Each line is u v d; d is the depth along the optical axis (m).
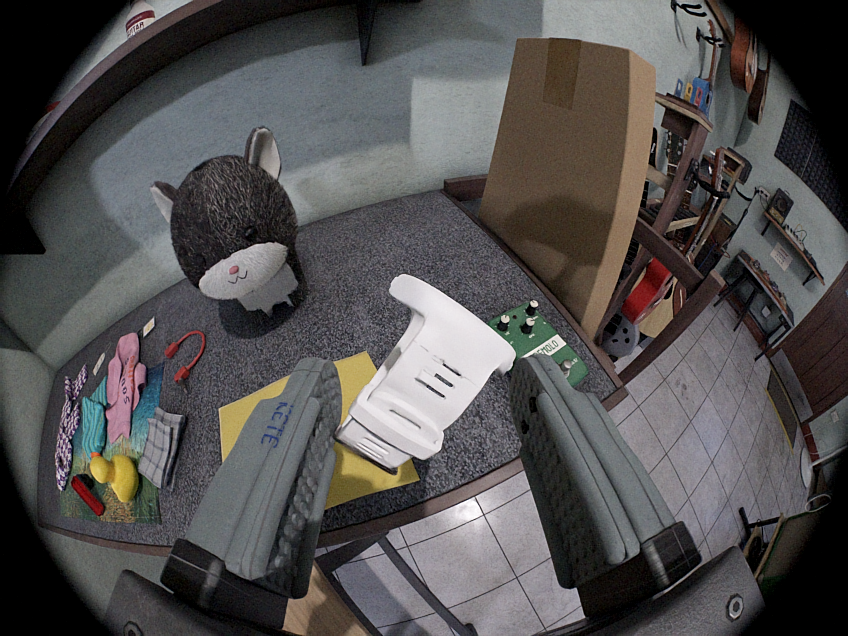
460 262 0.405
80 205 0.160
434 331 0.065
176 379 0.271
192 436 0.237
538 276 0.387
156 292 0.412
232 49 0.176
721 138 0.679
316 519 0.053
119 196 0.224
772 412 0.728
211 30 0.108
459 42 0.303
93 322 0.320
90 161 0.130
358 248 0.435
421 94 0.380
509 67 0.365
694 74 0.335
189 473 0.207
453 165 0.534
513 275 0.386
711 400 0.936
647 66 0.104
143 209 0.280
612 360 1.032
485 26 0.278
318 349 0.317
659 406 0.983
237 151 0.324
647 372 1.105
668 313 0.916
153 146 0.216
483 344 0.065
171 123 0.210
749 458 0.635
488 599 0.594
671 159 0.615
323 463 0.069
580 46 0.132
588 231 0.263
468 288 0.371
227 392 0.278
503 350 0.068
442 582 0.652
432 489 0.220
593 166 0.214
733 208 1.065
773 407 0.744
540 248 0.359
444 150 0.497
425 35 0.279
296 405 0.062
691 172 0.355
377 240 0.447
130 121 0.149
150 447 0.198
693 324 1.277
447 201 0.529
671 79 0.380
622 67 0.113
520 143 0.298
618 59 0.110
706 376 1.033
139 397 0.254
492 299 0.358
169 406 0.258
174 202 0.156
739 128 0.614
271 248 0.220
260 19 0.147
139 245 0.318
